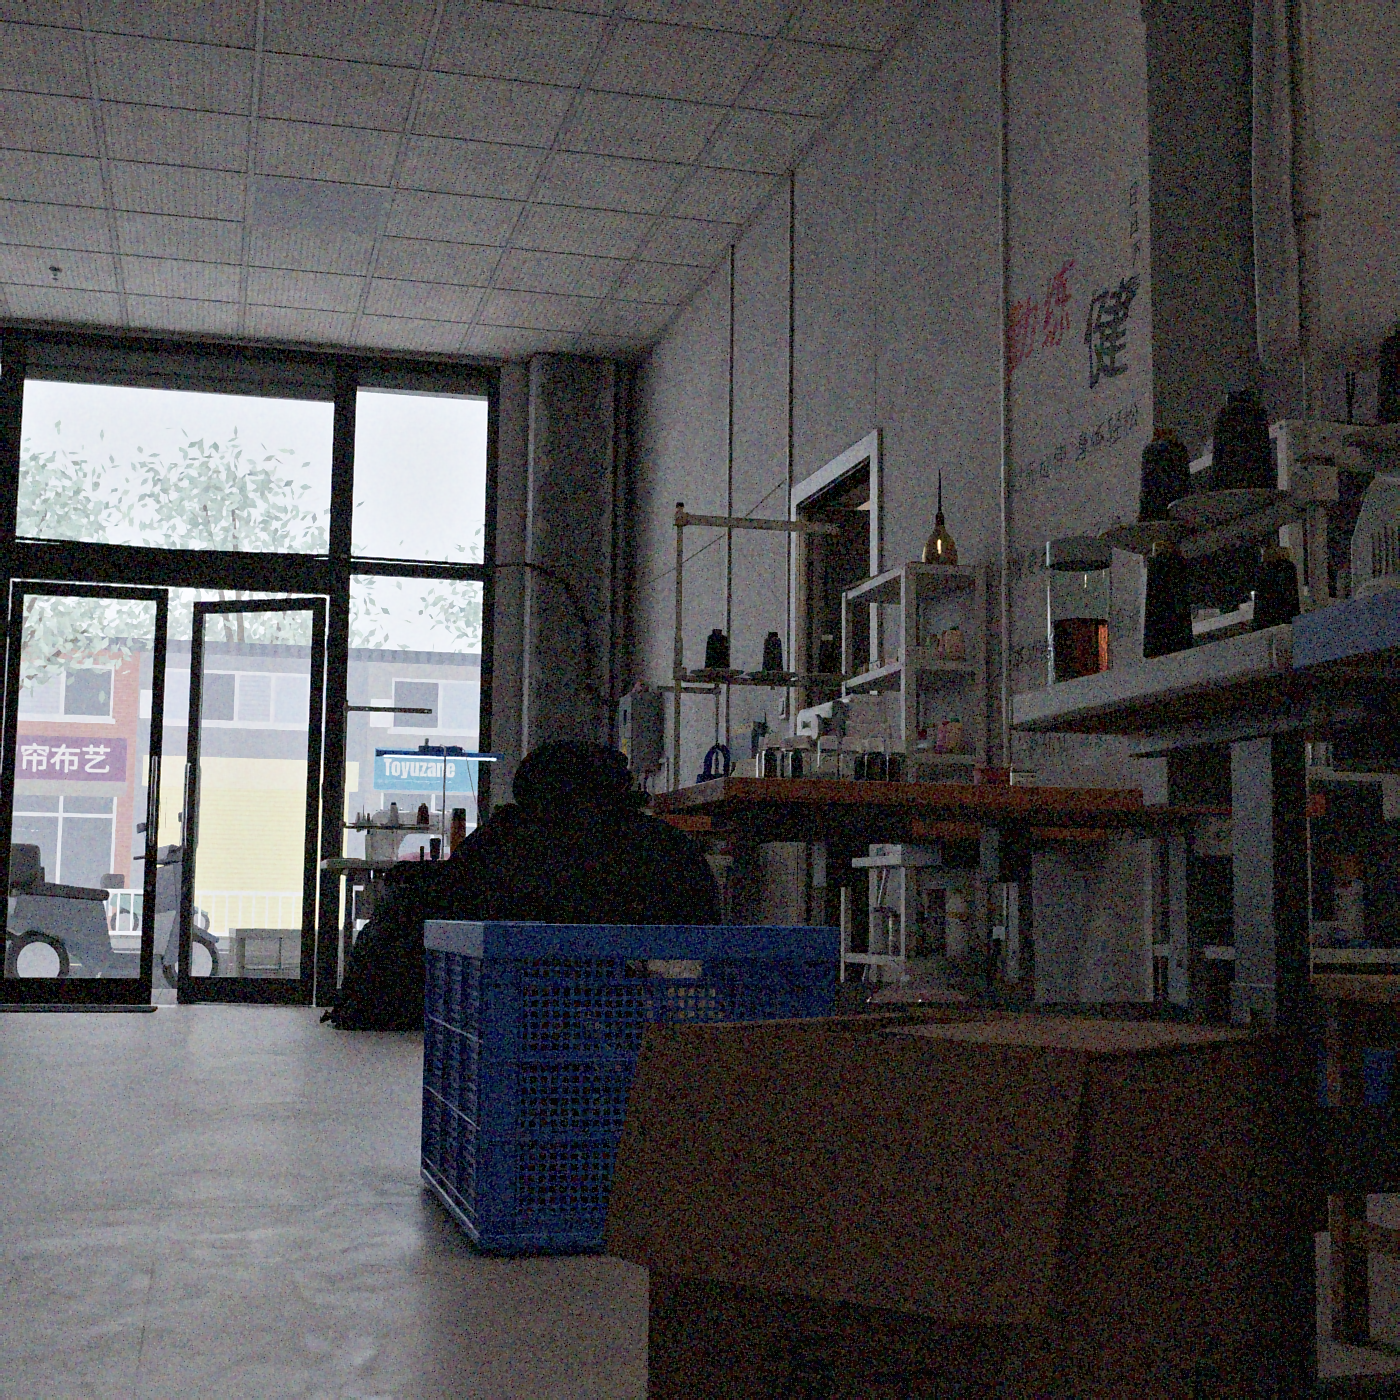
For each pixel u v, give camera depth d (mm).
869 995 4875
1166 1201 1387
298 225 8623
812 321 7567
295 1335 2301
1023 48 5632
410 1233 3045
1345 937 4116
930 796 3434
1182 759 2035
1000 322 5685
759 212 8394
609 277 9299
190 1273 2681
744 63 6934
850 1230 1378
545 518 10460
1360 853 4331
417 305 9764
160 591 10115
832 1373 1418
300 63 6973
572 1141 2894
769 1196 1433
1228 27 4933
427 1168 3549
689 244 8826
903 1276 1336
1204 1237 1428
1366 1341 2323
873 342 6842
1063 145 5333
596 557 10509
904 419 6499
